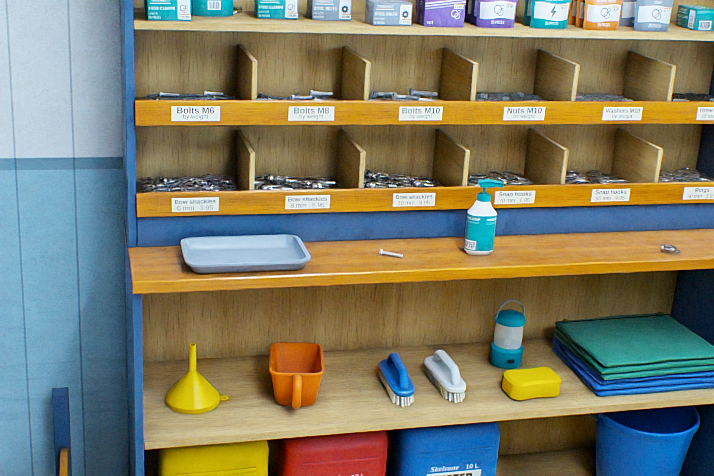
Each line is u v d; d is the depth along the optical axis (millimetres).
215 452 2480
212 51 2435
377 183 2494
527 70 2651
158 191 2372
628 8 2527
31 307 2550
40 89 2380
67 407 2567
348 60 2459
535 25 2399
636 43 2702
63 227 2502
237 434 2341
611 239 2561
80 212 2500
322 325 2752
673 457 2749
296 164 2581
